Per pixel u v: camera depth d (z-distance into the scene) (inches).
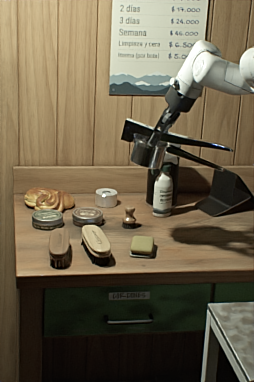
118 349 106.47
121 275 75.85
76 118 93.72
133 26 90.67
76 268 76.05
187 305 78.86
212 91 95.35
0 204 96.08
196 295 78.62
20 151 94.08
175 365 108.94
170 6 90.56
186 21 91.50
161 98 94.59
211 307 72.05
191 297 78.60
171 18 91.08
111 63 91.79
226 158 98.89
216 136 97.58
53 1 88.42
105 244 77.47
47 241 81.93
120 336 105.94
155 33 91.39
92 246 76.90
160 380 106.06
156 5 90.25
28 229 84.77
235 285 78.94
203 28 92.13
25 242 81.41
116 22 90.18
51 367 105.71
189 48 92.71
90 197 95.33
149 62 92.51
